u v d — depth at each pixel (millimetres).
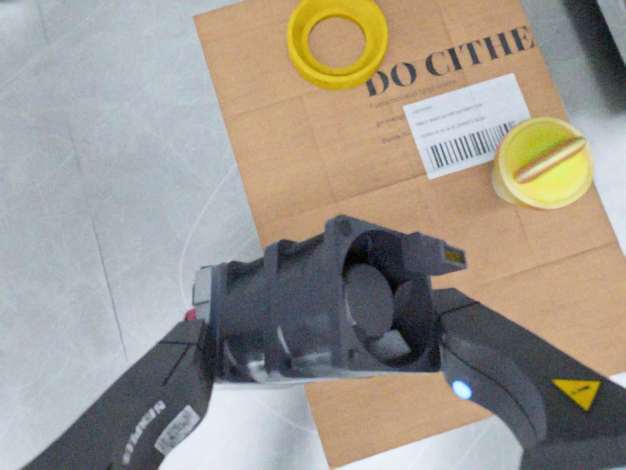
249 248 292
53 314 287
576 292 284
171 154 301
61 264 291
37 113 306
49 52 312
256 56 307
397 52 306
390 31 309
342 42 308
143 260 292
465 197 292
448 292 145
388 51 307
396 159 296
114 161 301
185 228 294
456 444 275
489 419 277
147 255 292
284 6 312
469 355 126
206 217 295
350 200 292
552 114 300
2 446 276
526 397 113
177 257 292
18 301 288
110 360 283
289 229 290
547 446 84
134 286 289
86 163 301
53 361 283
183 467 274
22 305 288
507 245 288
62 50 312
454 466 273
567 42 311
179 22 314
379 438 272
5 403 280
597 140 301
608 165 299
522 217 290
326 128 299
